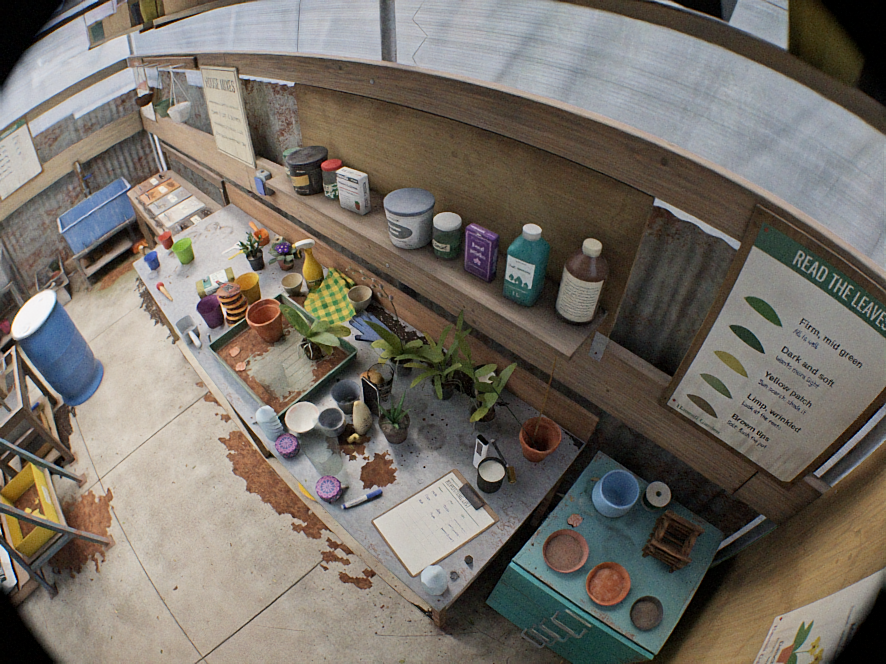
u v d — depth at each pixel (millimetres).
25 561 1363
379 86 1190
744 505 1240
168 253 2208
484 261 1142
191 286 2008
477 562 1200
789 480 917
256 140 2129
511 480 1357
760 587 862
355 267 1867
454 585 1152
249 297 1870
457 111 1070
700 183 754
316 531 2067
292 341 1762
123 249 3476
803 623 544
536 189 1060
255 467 2290
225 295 1699
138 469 2213
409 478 1386
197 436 2402
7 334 2741
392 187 1438
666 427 1192
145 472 2205
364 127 1348
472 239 1124
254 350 1726
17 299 2822
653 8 327
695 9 370
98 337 2933
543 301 1139
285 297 1873
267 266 2092
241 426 2241
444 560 1205
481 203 1217
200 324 1832
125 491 2103
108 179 3442
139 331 2977
